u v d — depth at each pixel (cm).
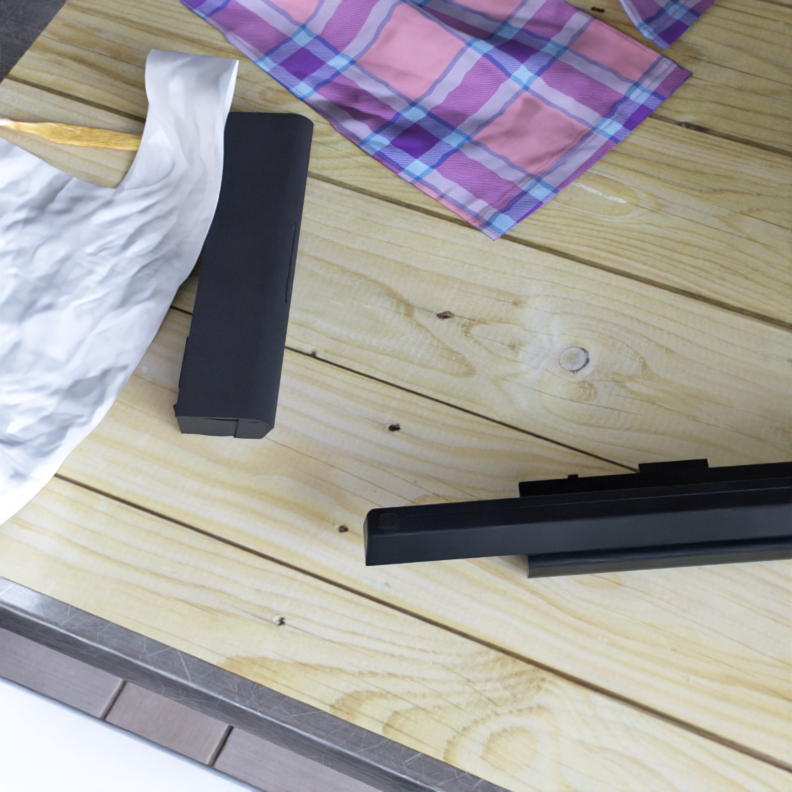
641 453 74.9
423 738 67.1
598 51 90.4
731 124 87.0
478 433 75.9
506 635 69.7
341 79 89.9
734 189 84.3
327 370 78.4
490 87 88.6
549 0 93.0
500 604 70.6
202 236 81.2
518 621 70.1
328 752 68.5
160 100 83.3
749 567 71.3
